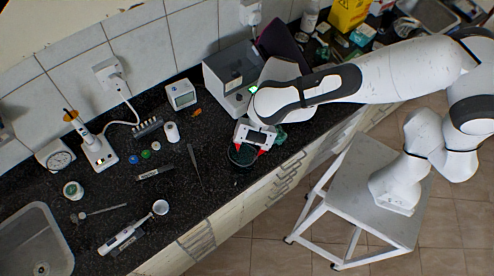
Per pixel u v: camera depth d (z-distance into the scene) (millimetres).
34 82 680
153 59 920
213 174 974
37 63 647
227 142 1031
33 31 347
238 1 961
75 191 852
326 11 1362
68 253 806
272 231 1818
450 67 418
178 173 958
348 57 1290
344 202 1026
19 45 346
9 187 856
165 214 897
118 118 1009
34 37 356
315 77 526
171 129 938
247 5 965
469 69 435
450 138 642
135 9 731
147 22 792
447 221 2015
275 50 905
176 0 797
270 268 1724
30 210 846
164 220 889
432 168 2187
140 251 842
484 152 2344
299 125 1103
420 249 1899
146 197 911
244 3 969
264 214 1856
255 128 773
